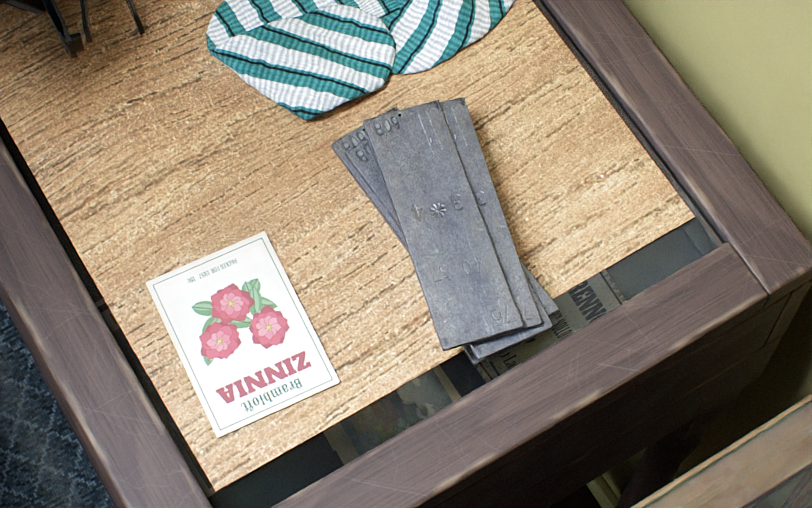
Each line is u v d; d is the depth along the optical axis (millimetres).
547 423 1048
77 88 1154
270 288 1090
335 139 1139
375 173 1107
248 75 1145
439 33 1166
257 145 1137
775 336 1194
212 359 1068
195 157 1132
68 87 1155
